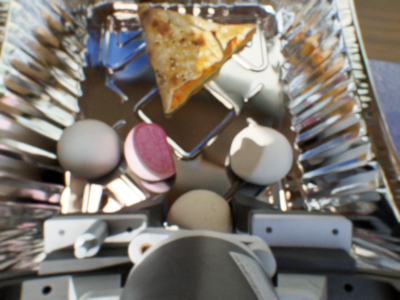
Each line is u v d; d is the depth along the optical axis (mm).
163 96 245
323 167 211
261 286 77
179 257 81
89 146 192
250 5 299
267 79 266
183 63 251
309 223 121
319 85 222
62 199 216
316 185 217
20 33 202
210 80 263
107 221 120
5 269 172
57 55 233
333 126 203
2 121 178
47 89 216
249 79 265
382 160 172
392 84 269
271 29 289
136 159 190
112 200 216
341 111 200
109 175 224
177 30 265
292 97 256
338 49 207
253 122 247
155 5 293
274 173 190
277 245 122
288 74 263
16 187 183
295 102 250
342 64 204
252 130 201
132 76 261
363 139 180
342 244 122
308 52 241
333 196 198
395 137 248
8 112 184
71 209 214
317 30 231
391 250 162
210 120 247
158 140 215
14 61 195
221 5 298
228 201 220
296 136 244
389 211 163
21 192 186
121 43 273
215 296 65
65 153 193
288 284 106
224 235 96
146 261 89
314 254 116
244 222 172
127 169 227
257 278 80
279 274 112
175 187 223
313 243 122
